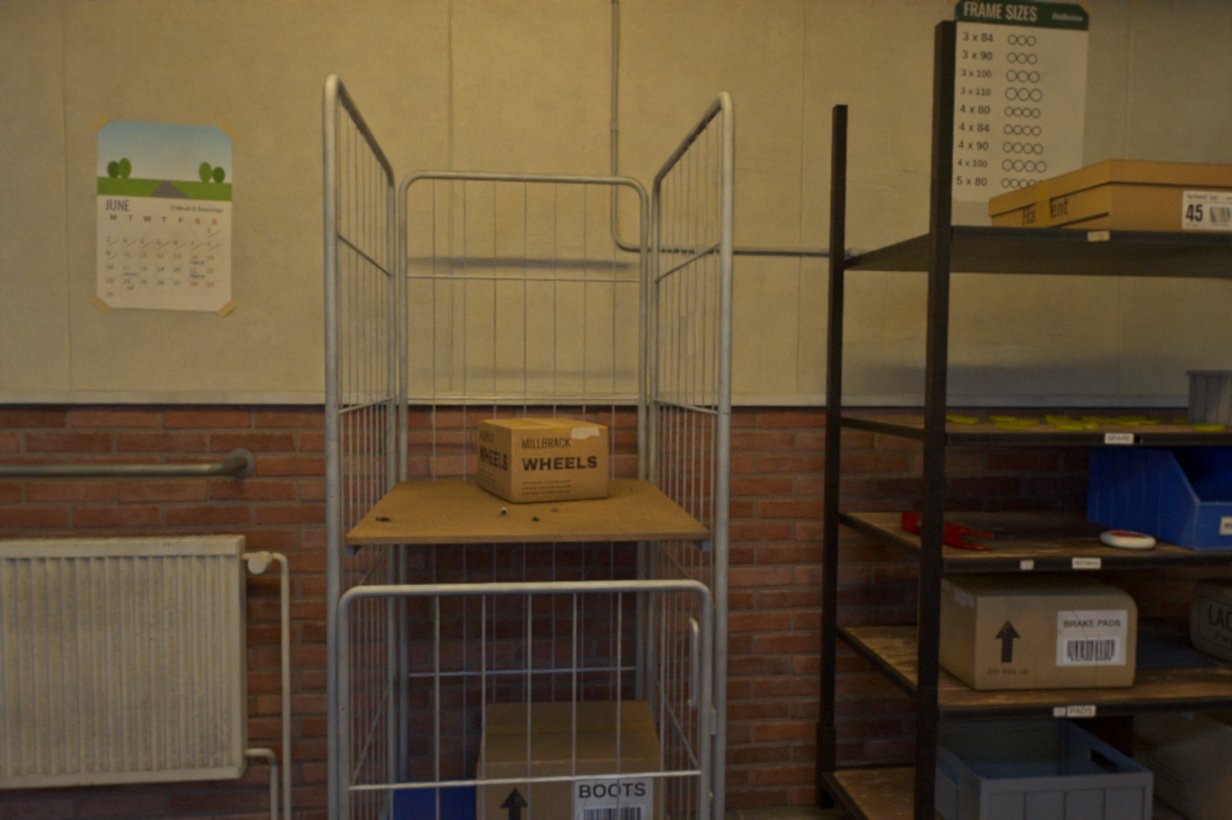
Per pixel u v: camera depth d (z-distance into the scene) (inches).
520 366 94.69
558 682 91.10
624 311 95.66
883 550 94.32
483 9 92.32
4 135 87.71
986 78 98.85
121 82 88.69
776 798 94.37
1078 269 84.21
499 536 57.54
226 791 87.86
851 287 98.41
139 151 89.15
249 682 87.48
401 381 83.25
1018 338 100.97
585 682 91.43
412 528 59.34
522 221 93.92
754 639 93.27
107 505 85.17
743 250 96.06
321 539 87.58
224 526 86.51
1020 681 70.82
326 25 90.63
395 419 83.55
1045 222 74.94
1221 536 70.48
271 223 91.03
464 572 85.17
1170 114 101.65
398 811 79.45
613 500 72.49
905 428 72.67
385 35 91.34
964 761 84.55
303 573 87.61
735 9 95.32
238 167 90.38
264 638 87.42
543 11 93.03
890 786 85.06
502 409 88.94
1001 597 70.30
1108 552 69.32
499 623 89.99
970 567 66.47
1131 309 102.36
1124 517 78.24
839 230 85.21
